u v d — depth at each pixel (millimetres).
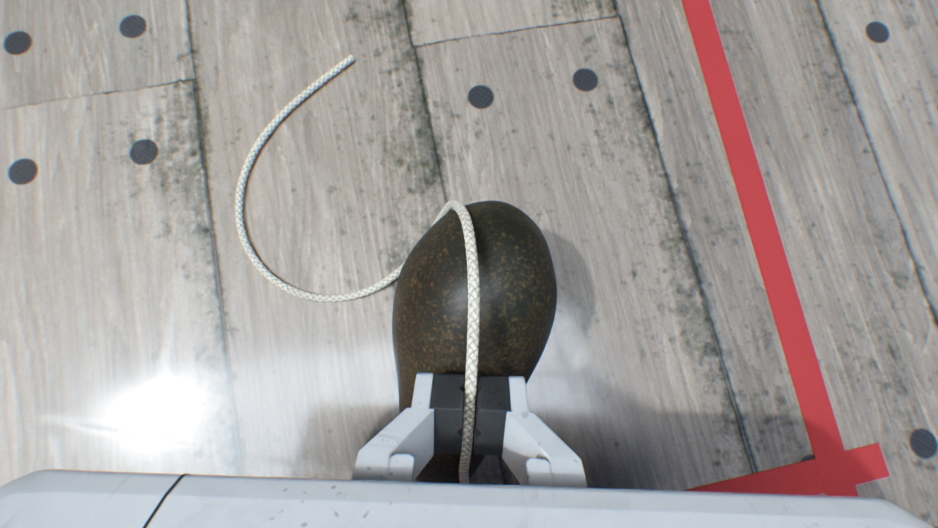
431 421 136
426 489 103
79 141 237
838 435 226
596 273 236
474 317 143
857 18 269
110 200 232
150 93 243
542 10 262
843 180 251
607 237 239
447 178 241
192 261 228
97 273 225
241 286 227
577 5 263
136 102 242
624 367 228
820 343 234
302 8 255
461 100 250
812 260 242
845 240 244
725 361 230
